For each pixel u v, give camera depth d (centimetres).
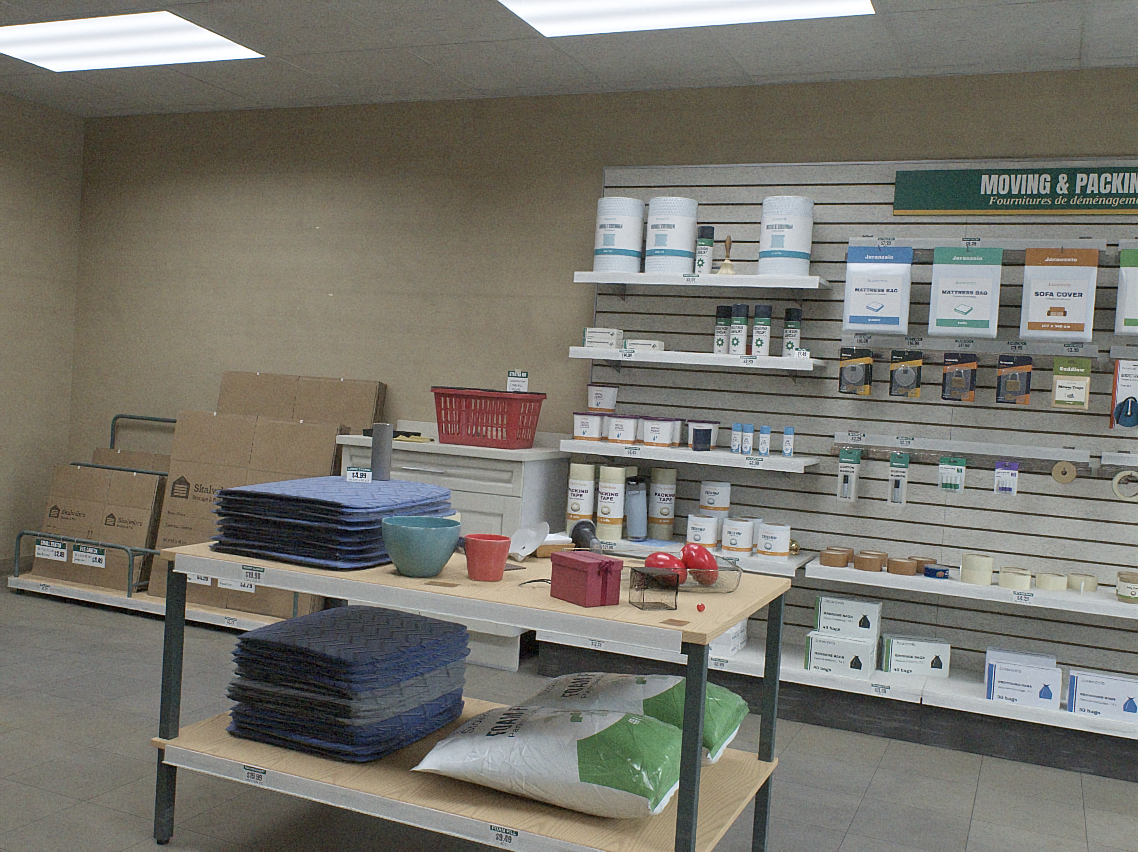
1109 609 368.2
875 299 409.5
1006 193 408.5
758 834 279.4
